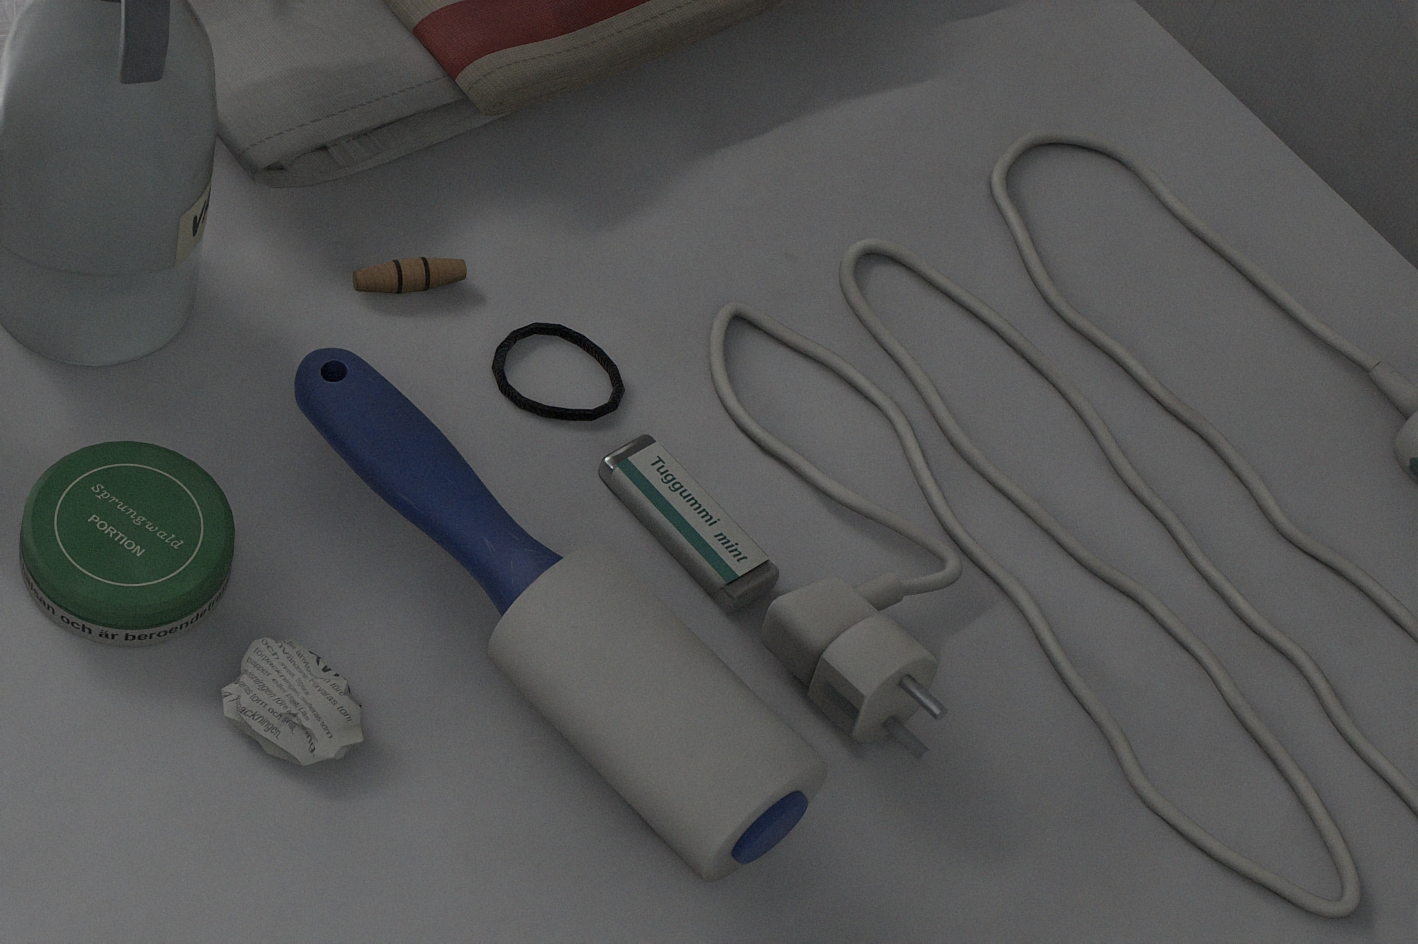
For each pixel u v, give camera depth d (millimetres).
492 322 1021
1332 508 993
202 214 964
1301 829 921
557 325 1016
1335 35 1422
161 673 933
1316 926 902
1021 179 1071
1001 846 913
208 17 1055
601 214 1051
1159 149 1082
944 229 1055
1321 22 1430
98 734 919
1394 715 947
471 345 1014
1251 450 1005
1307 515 991
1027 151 1079
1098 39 1113
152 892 889
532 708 933
